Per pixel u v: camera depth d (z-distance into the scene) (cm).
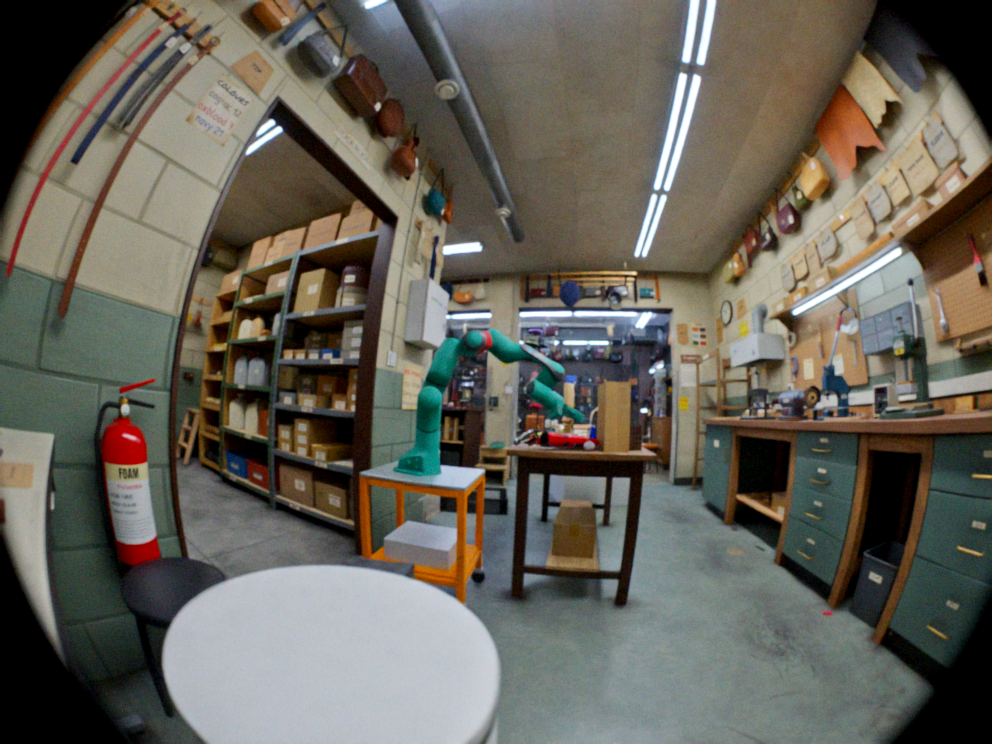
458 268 433.2
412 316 196.0
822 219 135.3
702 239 299.1
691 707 47.7
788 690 36.3
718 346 358.1
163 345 54.6
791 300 173.6
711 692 51.3
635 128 170.2
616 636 93.8
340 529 184.0
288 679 12.5
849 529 72.2
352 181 136.6
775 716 29.0
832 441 96.7
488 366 430.7
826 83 67.6
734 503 201.3
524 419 753.0
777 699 35.3
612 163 211.4
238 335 242.1
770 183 182.8
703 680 58.1
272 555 124.8
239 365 228.9
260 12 36.6
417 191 195.7
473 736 12.3
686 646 78.9
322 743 7.9
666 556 163.9
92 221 21.8
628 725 47.2
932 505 29.5
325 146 107.4
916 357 58.2
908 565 31.5
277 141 164.0
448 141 197.1
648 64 114.9
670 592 121.7
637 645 86.0
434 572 112.8
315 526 179.2
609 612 112.1
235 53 43.2
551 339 727.1
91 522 22.6
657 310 395.1
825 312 148.5
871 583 48.9
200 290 268.5
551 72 133.4
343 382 216.2
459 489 113.5
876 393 83.9
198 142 49.3
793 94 91.8
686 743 34.1
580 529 138.5
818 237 141.7
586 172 226.8
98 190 21.1
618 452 128.4
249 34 42.9
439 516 241.2
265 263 226.0
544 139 193.7
